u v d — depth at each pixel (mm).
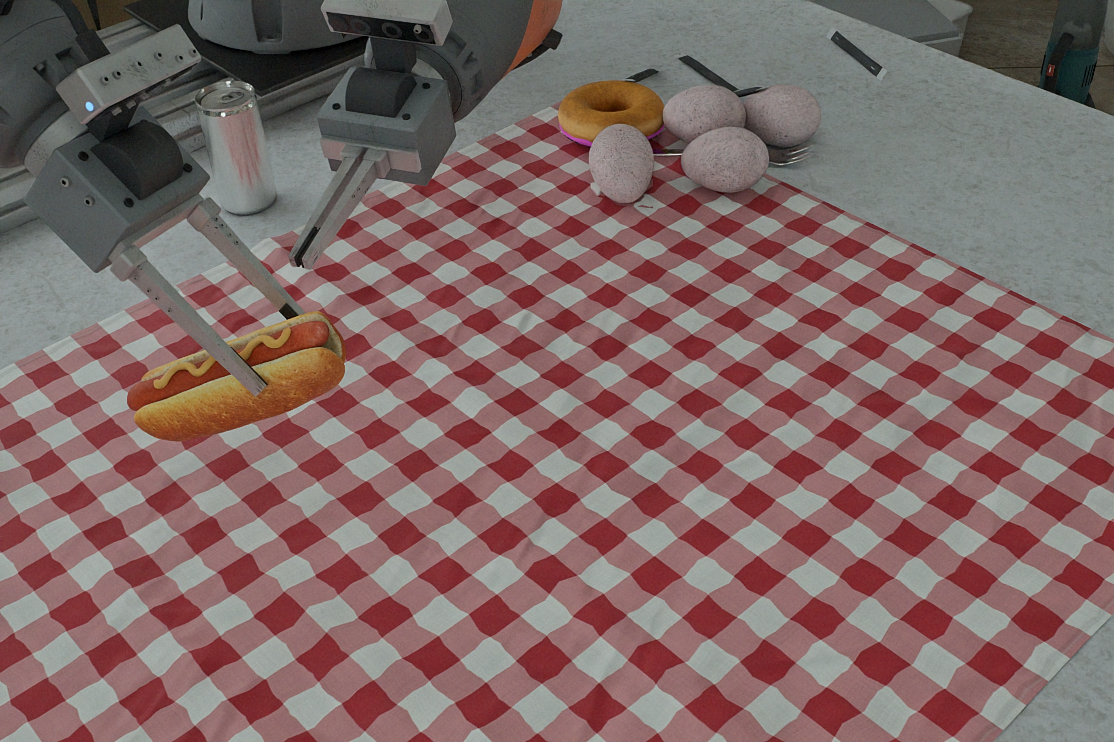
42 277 1146
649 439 958
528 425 972
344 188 937
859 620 824
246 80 1312
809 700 780
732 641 816
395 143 946
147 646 829
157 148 786
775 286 1093
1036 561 855
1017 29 2987
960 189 1194
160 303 790
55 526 910
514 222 1181
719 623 827
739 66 1391
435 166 977
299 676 809
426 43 937
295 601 851
